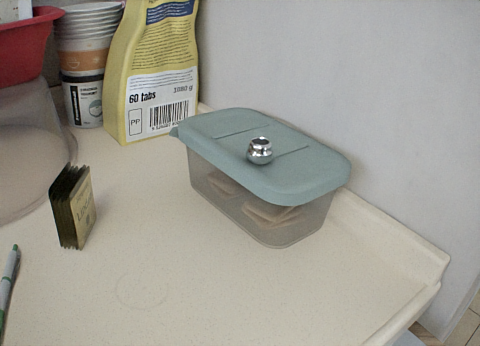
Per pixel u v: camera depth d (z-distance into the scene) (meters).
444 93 0.303
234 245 0.384
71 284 0.315
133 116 0.539
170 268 0.348
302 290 0.335
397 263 0.366
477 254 0.307
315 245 0.392
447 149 0.315
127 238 0.379
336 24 0.381
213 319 0.301
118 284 0.323
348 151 0.417
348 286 0.341
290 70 0.456
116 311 0.296
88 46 0.521
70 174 0.351
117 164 0.505
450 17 0.274
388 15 0.326
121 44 0.514
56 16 0.405
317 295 0.331
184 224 0.407
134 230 0.391
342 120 0.413
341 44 0.384
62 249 0.352
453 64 0.287
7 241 0.349
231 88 0.562
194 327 0.292
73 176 0.358
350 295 0.331
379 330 0.292
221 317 0.303
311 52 0.421
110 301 0.305
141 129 0.558
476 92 0.276
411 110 0.338
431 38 0.297
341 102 0.407
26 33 0.393
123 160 0.516
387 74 0.349
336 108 0.415
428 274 0.337
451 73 0.291
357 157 0.409
